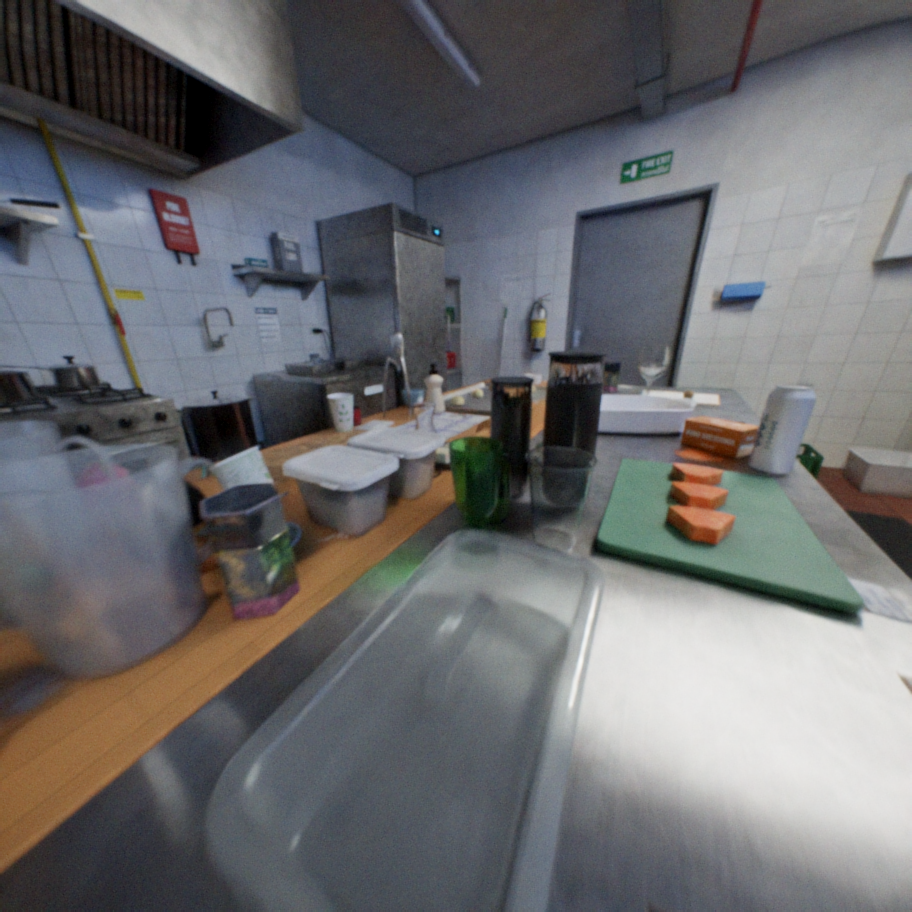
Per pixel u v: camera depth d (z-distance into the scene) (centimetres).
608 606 40.6
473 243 387.1
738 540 49.4
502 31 214.5
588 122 307.7
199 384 247.1
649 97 262.9
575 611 40.0
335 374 252.9
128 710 31.2
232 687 32.6
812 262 268.6
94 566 50.5
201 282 239.2
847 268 262.1
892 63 231.5
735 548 47.7
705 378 319.3
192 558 47.9
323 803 24.6
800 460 296.0
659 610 39.9
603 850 22.2
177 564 50.2
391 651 35.7
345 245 292.9
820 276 268.9
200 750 27.9
